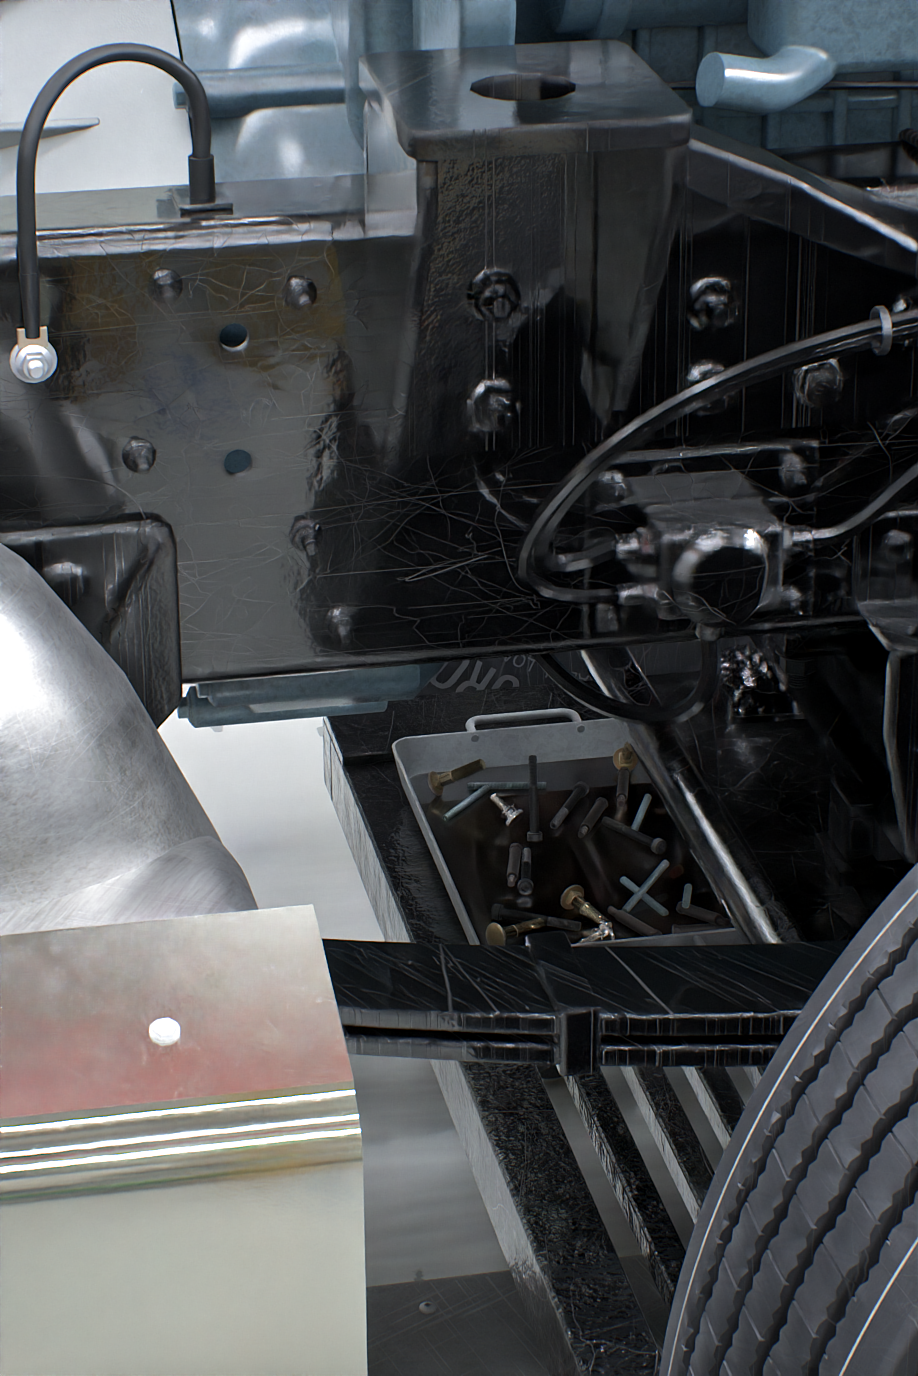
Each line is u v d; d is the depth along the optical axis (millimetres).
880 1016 1707
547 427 2143
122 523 2119
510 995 2318
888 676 2261
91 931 1638
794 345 2014
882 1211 1634
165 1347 1588
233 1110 1564
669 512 2171
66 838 1800
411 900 3032
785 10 2068
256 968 1625
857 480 2213
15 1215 1544
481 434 2136
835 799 3044
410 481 2152
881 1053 1704
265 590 2163
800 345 2014
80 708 1812
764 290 2135
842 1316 1654
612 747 3255
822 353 2030
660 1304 3120
